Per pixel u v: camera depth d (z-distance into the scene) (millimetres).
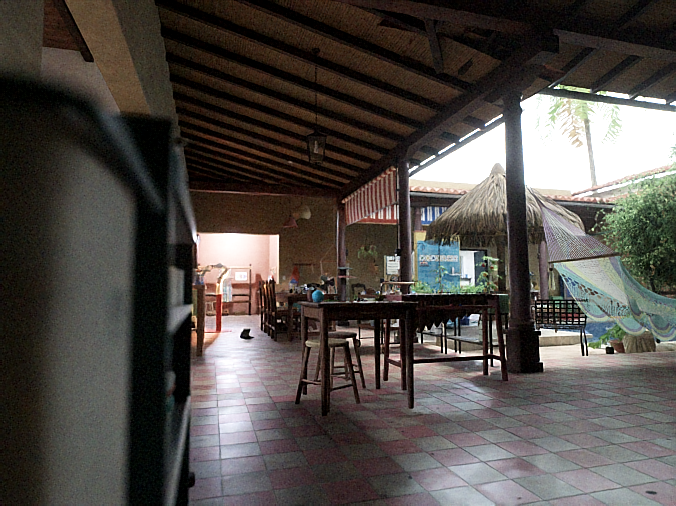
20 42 1500
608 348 6561
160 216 576
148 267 567
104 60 3564
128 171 368
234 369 4572
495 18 4024
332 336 3620
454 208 8509
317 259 13478
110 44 3334
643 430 2519
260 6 4500
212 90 6762
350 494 1759
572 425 2620
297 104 6473
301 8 4525
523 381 3871
